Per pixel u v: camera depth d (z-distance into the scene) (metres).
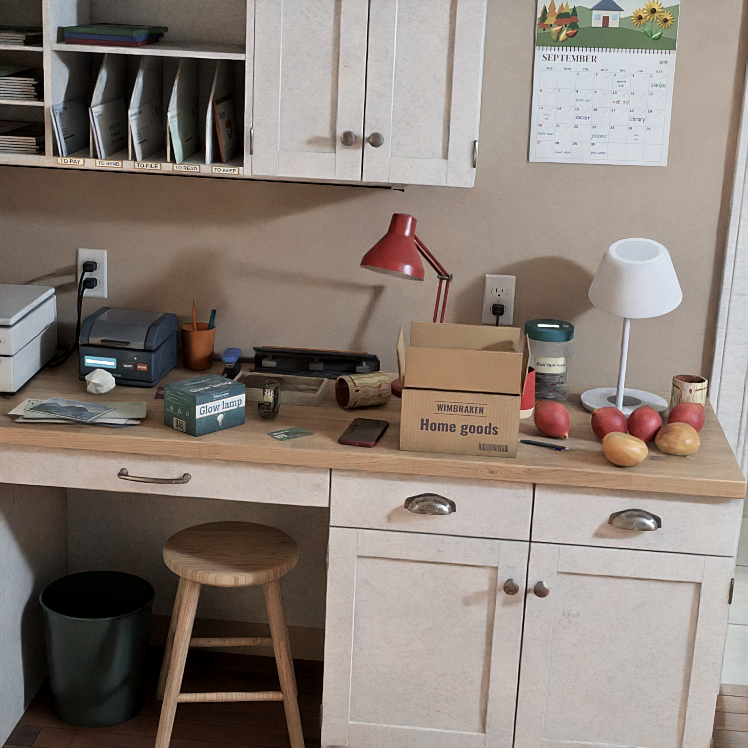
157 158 2.948
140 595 3.282
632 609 2.810
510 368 2.691
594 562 2.781
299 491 2.796
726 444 2.892
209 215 3.223
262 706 3.291
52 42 2.859
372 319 3.256
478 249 3.188
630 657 2.839
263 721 3.227
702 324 3.188
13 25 3.135
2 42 2.879
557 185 3.131
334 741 2.947
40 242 3.278
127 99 3.156
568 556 2.782
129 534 3.445
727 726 3.298
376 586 2.847
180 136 2.926
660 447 2.820
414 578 2.835
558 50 3.045
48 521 3.298
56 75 2.899
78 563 3.480
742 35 3.005
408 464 2.737
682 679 2.842
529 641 2.841
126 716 3.192
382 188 3.169
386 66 2.798
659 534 2.752
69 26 2.890
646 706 2.867
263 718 3.239
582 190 3.129
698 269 3.154
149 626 3.194
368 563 2.835
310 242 3.219
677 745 2.885
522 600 2.818
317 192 3.185
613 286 2.956
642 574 2.779
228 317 3.287
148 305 3.297
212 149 2.929
